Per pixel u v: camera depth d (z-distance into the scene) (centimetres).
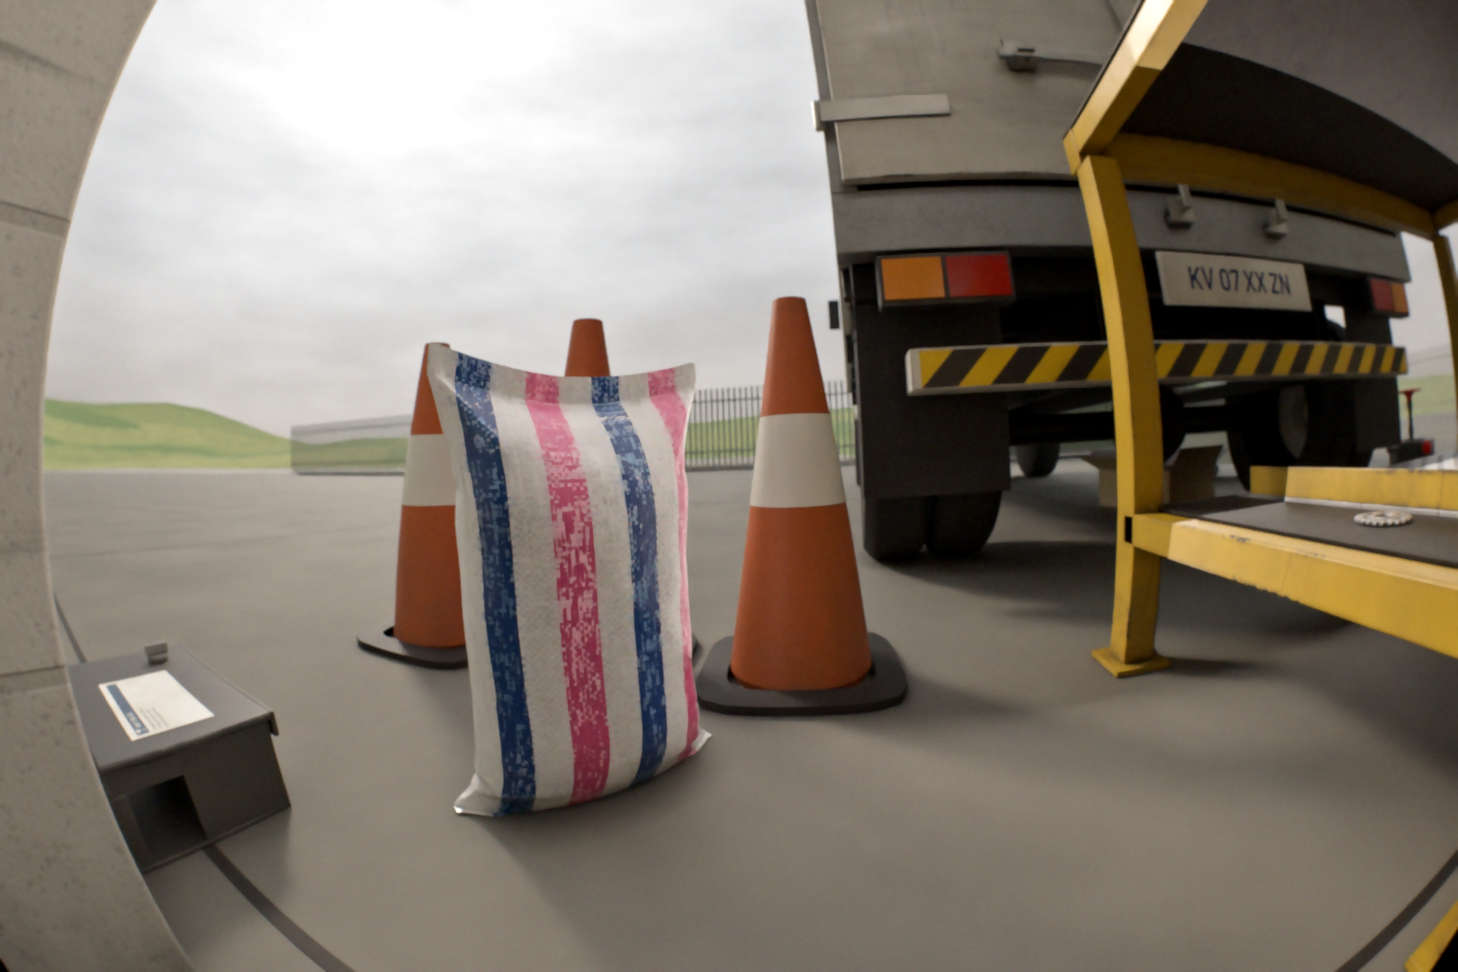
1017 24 90.1
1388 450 103.8
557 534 38.0
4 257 6.6
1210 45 34.1
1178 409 118.2
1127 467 55.5
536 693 36.4
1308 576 21.9
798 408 68.3
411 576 76.4
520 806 37.1
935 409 108.4
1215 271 79.6
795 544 64.9
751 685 65.3
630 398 49.2
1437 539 11.3
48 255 9.3
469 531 37.5
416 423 81.7
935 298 96.6
